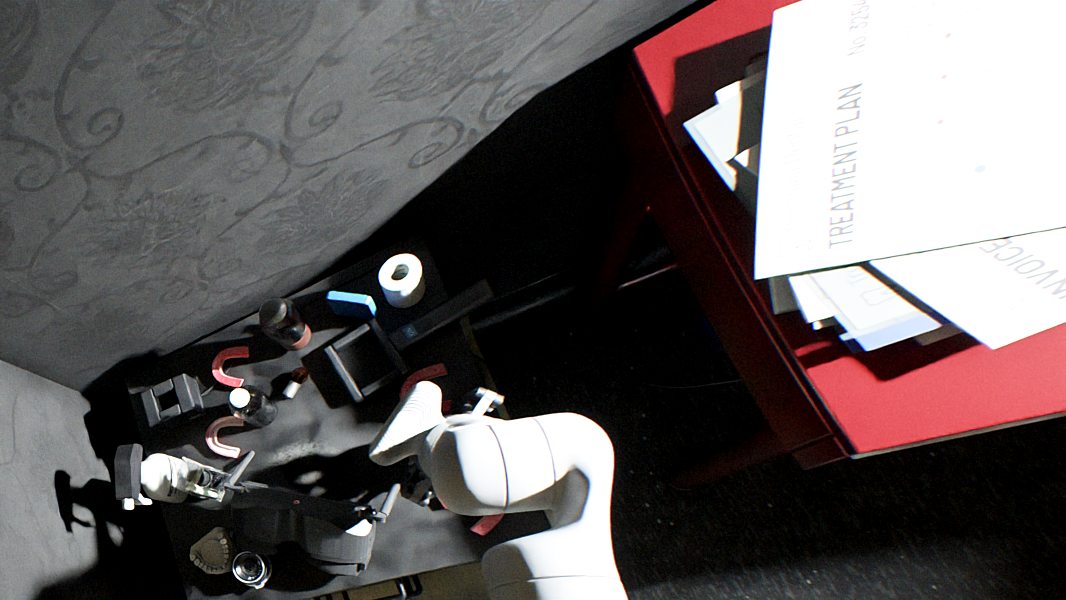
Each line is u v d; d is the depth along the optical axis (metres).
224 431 1.042
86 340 1.020
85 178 0.686
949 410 0.591
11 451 0.952
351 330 0.961
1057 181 0.564
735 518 1.201
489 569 0.515
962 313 0.576
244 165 0.733
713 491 1.215
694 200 0.680
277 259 0.937
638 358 1.274
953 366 0.592
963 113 0.586
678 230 0.733
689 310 1.251
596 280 1.151
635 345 1.278
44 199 0.700
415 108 0.729
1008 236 0.571
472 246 1.063
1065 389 0.572
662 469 1.245
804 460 0.698
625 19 0.708
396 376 0.906
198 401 1.041
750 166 0.634
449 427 0.651
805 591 1.162
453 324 0.900
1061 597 1.070
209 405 1.059
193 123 0.656
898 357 0.604
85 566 1.019
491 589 0.516
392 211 0.903
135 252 0.830
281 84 0.643
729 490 1.207
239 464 1.025
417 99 0.717
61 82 0.576
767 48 0.660
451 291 1.206
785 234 0.616
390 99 0.705
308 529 0.878
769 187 0.624
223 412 1.046
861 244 0.598
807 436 0.665
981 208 0.576
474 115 0.769
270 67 0.622
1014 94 0.577
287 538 0.922
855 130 0.608
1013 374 0.581
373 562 0.920
